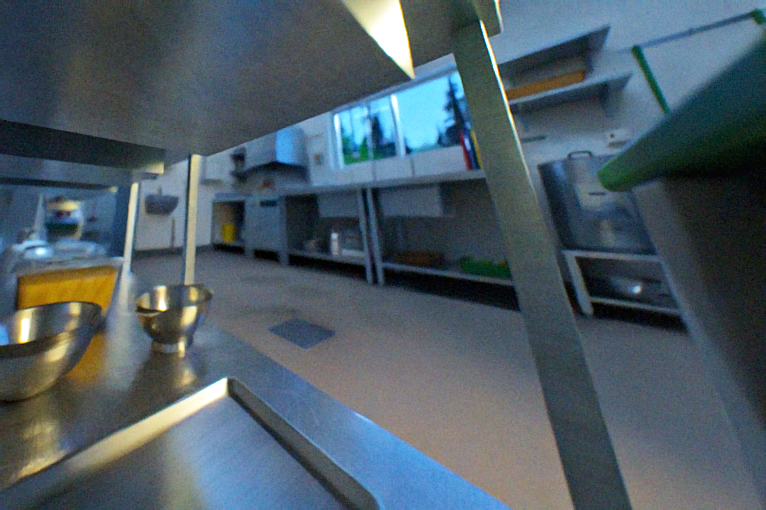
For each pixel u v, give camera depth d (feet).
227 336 2.395
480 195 6.871
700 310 0.503
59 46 0.664
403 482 1.075
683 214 0.487
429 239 7.614
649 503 1.556
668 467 1.782
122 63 0.736
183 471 1.045
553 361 0.889
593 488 0.792
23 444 1.251
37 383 1.509
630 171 0.656
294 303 5.186
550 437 2.024
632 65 5.321
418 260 6.195
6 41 0.645
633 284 4.289
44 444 1.251
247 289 6.194
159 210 11.116
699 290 0.484
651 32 5.206
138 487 0.982
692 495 1.602
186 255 3.213
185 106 1.020
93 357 2.031
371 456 1.192
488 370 2.914
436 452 1.892
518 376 2.804
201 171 13.890
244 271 8.276
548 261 0.933
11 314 1.909
